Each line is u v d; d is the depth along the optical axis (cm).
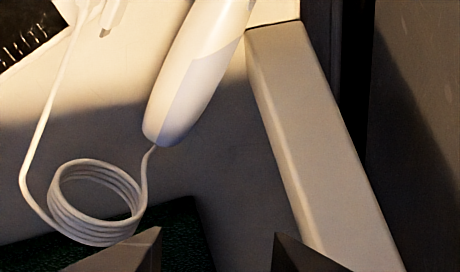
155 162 48.4
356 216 34.7
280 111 38.8
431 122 37.9
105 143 46.5
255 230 55.0
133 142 46.9
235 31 39.3
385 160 46.8
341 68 52.5
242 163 50.0
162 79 40.9
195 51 39.4
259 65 40.9
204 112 46.4
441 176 38.1
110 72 43.0
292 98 39.3
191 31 39.2
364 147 53.7
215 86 41.7
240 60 44.2
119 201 50.1
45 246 50.6
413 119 40.4
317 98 39.2
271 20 42.8
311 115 38.6
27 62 36.0
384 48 42.7
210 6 38.4
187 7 41.1
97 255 14.3
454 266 38.8
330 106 38.8
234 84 45.4
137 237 15.5
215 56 39.5
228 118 47.1
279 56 41.2
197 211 52.2
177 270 53.9
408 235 45.3
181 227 50.8
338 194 35.5
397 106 42.5
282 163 38.5
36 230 50.4
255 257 57.1
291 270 14.7
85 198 49.3
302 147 37.3
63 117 44.5
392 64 41.9
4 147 45.1
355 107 51.2
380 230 34.2
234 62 44.2
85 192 49.0
